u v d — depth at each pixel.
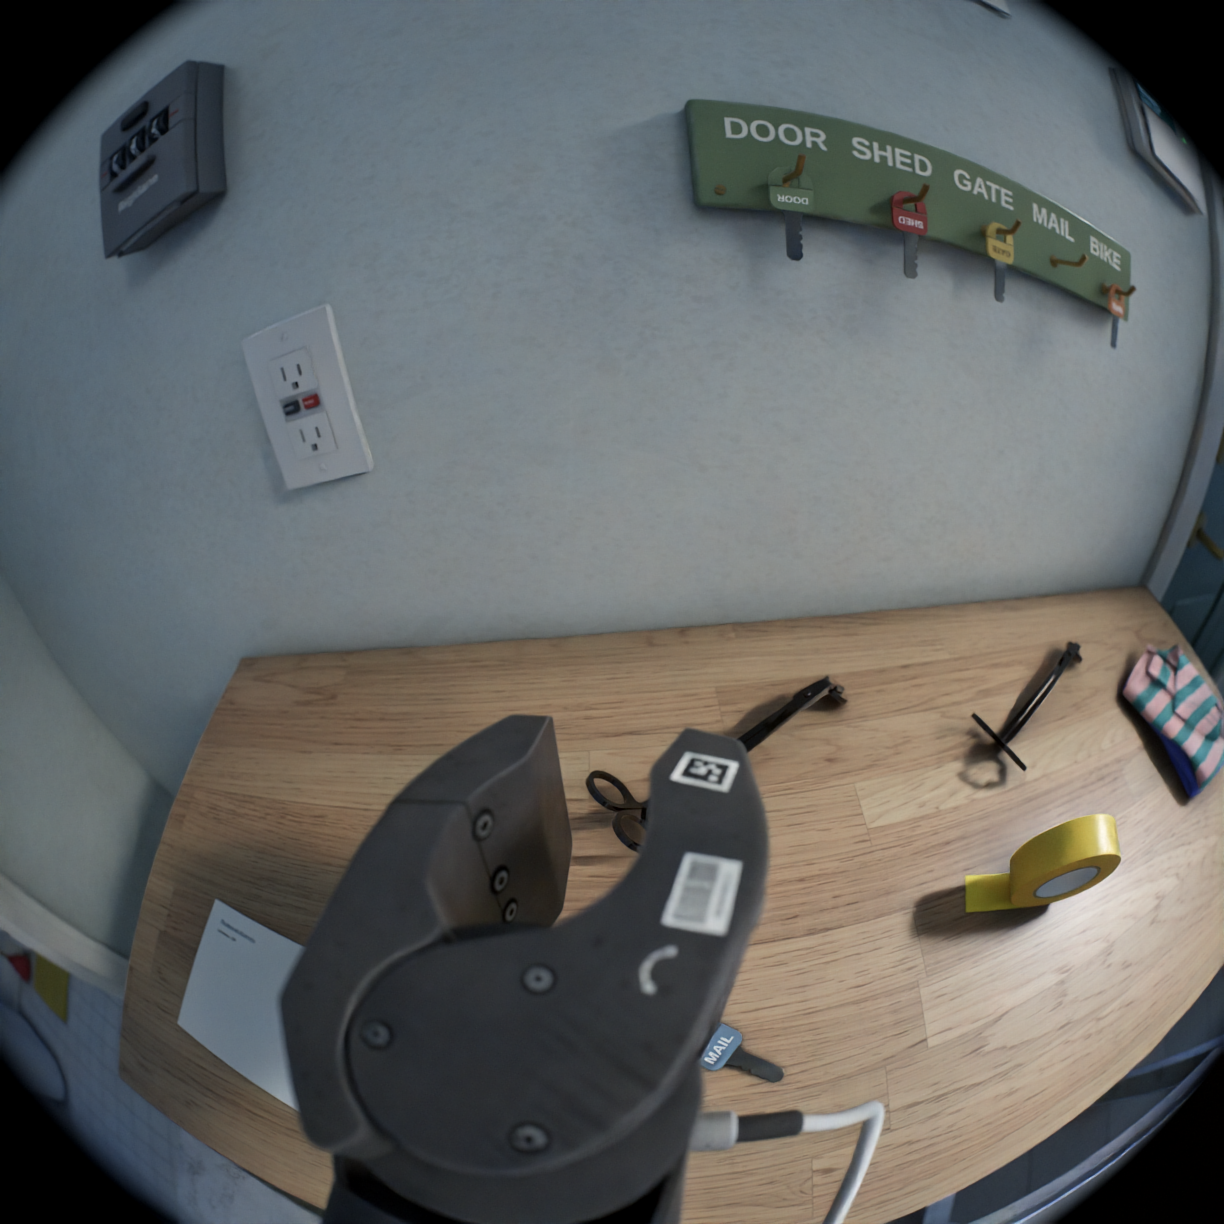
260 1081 0.128
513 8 0.104
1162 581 0.346
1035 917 0.167
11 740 0.306
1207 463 0.227
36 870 0.281
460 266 0.221
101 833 0.469
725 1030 0.169
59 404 0.208
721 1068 0.155
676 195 0.197
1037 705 0.260
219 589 0.361
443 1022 0.054
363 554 0.346
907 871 0.214
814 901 0.214
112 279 0.160
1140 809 0.183
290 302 0.219
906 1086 0.123
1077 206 0.135
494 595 0.375
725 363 0.264
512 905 0.121
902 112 0.136
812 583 0.372
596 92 0.153
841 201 0.180
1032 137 0.111
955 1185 0.059
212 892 0.219
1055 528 0.329
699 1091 0.052
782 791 0.265
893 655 0.329
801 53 0.121
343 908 0.072
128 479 0.276
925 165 0.151
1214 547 0.272
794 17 0.100
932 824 0.231
